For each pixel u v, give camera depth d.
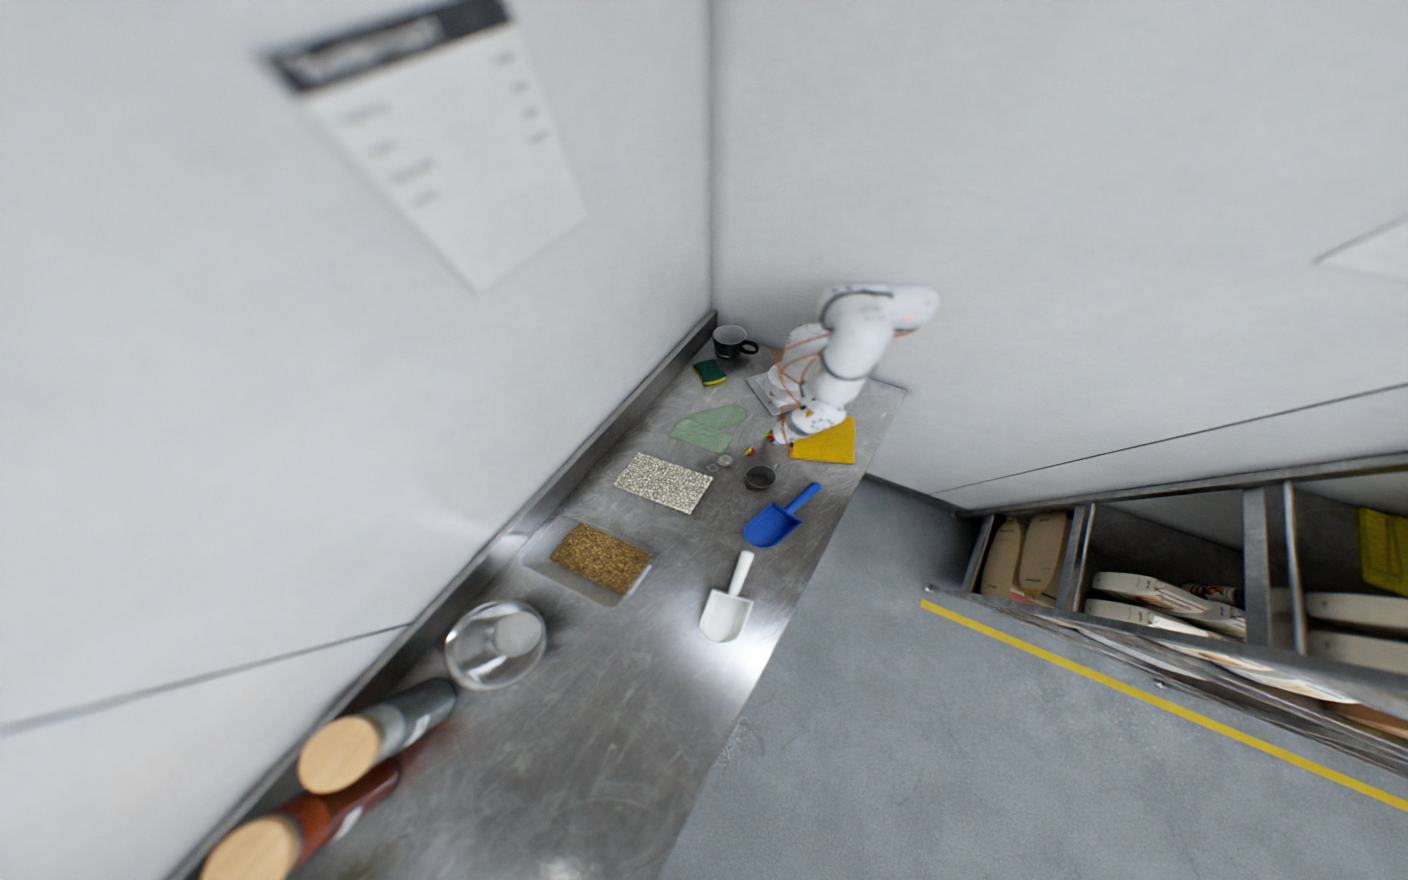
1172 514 1.001
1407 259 0.390
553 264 0.446
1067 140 0.413
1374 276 0.415
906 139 0.471
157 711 0.347
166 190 0.197
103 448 0.229
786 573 0.739
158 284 0.212
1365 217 0.377
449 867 0.542
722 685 0.648
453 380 0.419
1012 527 1.349
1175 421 0.710
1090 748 1.262
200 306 0.230
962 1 0.354
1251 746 1.261
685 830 1.171
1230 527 0.951
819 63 0.437
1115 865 1.126
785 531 0.769
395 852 0.550
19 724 0.273
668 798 0.577
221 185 0.211
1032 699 1.329
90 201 0.181
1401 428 0.554
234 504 0.305
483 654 0.658
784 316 0.890
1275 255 0.432
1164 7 0.314
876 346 0.457
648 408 0.935
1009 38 0.363
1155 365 0.620
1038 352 0.691
